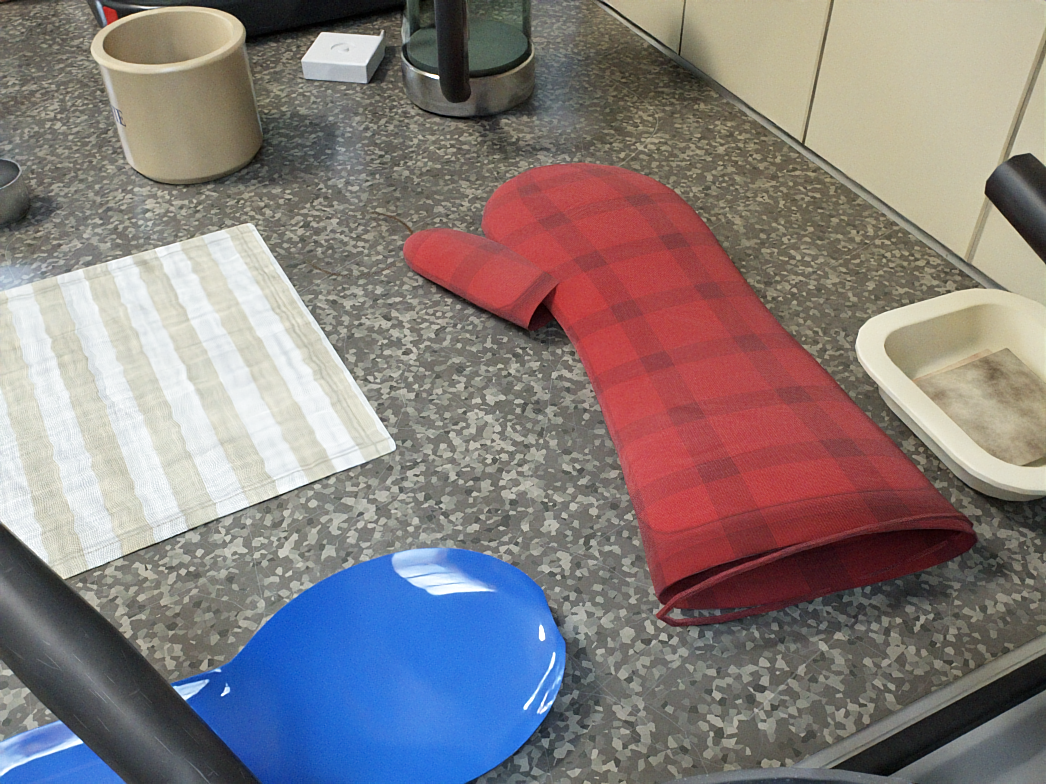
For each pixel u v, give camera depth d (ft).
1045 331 1.655
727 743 1.230
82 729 0.856
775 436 1.463
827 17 2.078
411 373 1.719
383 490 1.528
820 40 2.113
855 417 1.527
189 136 2.075
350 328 1.806
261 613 1.368
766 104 2.334
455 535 1.465
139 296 1.870
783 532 1.310
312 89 2.472
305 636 1.286
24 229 2.035
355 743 1.215
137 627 1.352
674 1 2.535
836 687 1.285
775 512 1.339
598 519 1.486
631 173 2.053
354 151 2.256
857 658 1.316
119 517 1.486
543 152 2.252
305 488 1.531
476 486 1.533
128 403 1.662
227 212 2.079
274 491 1.520
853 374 1.716
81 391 1.677
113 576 1.412
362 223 2.049
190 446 1.590
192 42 2.220
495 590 1.330
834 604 1.377
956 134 1.866
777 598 1.374
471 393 1.683
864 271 1.928
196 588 1.397
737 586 1.384
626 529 1.472
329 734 1.219
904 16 1.891
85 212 2.079
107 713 0.847
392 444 1.593
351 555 1.439
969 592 1.391
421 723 1.235
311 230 2.031
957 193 1.906
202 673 1.232
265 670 1.251
